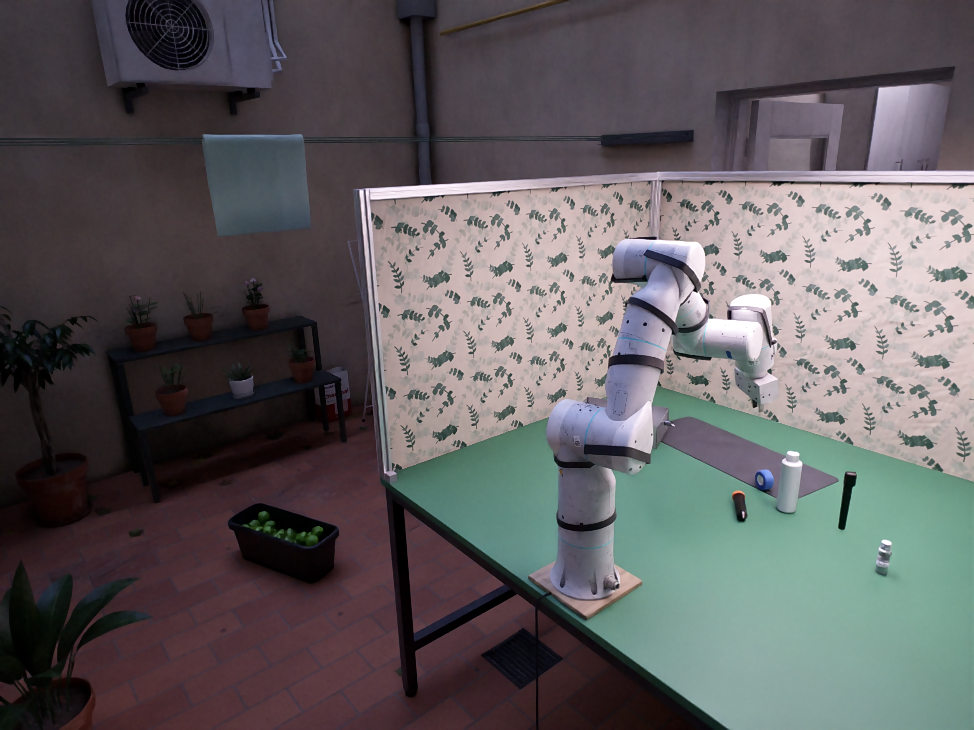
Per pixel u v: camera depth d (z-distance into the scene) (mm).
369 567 2954
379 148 4569
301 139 1965
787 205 2121
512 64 3958
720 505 1781
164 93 3640
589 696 2213
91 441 3786
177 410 3605
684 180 2404
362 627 2574
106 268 3643
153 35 3379
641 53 3256
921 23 2346
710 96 3025
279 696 2252
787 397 2264
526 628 2542
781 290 2198
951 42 2292
